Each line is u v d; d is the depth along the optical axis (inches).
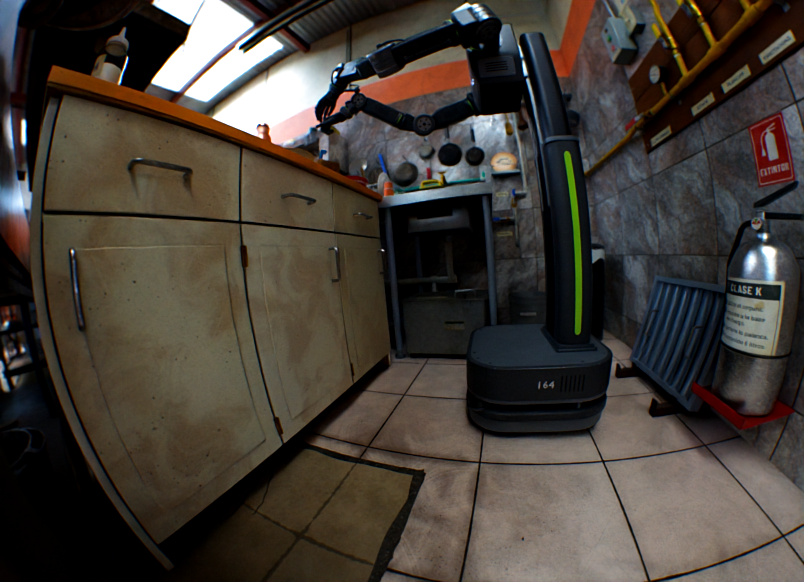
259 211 21.31
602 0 24.49
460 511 16.72
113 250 9.32
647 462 16.34
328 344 31.07
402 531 15.10
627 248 43.85
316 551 12.80
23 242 9.26
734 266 12.69
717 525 7.05
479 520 15.54
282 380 23.03
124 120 8.53
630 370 32.55
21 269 9.89
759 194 11.90
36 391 16.37
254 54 75.65
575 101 55.08
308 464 22.97
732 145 13.76
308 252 28.22
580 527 12.61
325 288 31.19
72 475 8.34
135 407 9.72
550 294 30.13
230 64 76.31
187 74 70.63
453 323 50.60
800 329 8.14
